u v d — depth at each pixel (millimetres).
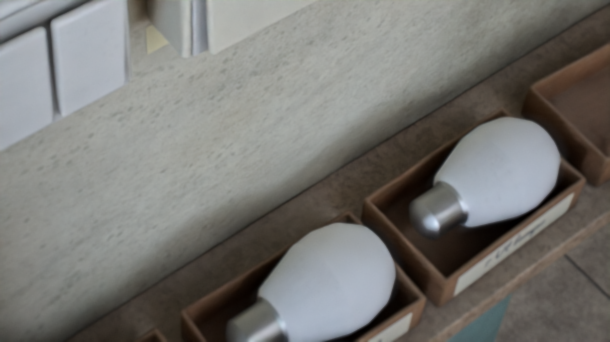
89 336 680
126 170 605
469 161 705
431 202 694
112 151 586
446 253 722
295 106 676
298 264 652
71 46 444
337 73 683
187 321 656
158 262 691
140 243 663
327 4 626
